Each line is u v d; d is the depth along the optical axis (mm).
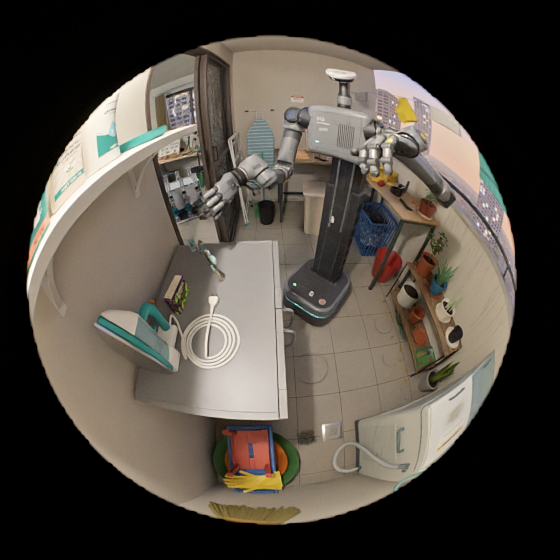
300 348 1388
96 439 125
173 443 480
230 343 471
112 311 260
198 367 432
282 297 1682
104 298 338
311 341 1421
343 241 1172
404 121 772
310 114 608
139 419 358
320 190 1866
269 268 636
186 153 2600
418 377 1131
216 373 424
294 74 1290
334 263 1337
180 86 1743
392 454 461
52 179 66
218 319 513
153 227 566
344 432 962
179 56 438
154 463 301
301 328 1493
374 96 1368
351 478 632
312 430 997
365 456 687
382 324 1477
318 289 1415
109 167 157
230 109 1531
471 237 748
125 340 259
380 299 1639
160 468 310
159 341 398
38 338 80
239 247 705
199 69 607
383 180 1434
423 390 1014
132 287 458
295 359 1335
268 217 2271
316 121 618
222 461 786
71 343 202
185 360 442
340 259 1278
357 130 542
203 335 489
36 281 51
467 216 779
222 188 508
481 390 359
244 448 787
